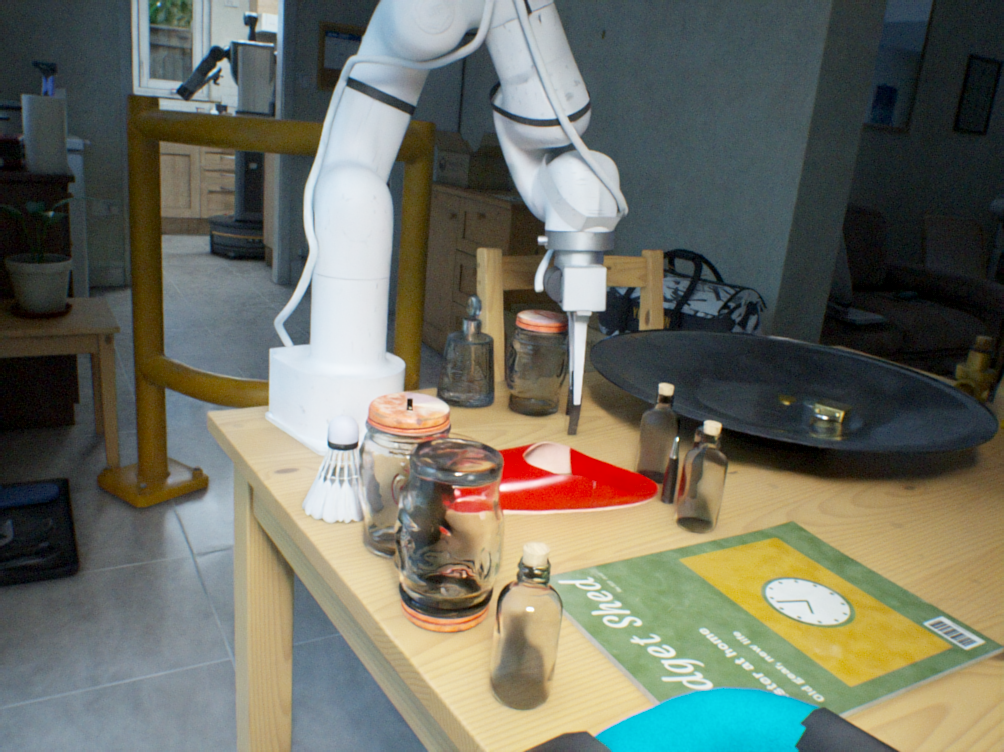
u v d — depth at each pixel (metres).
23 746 1.354
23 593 1.769
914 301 4.089
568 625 0.581
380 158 0.919
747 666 0.545
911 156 4.811
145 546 2.013
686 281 2.547
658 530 0.739
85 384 3.075
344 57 4.956
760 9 2.693
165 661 1.607
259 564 0.915
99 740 1.388
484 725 0.474
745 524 0.768
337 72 4.962
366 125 0.904
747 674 0.537
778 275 2.705
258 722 0.977
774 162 2.688
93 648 1.620
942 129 4.885
